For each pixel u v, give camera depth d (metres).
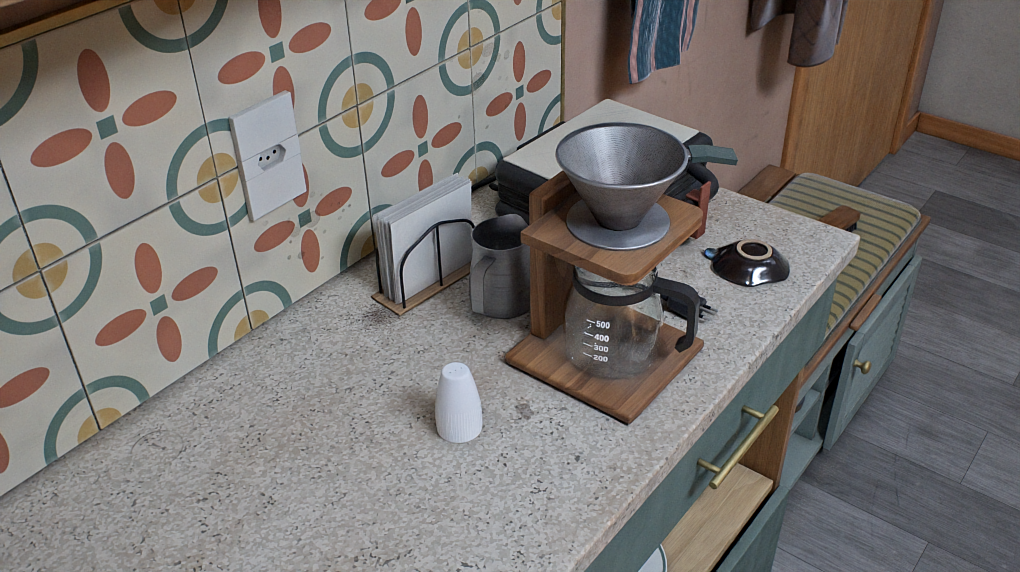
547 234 0.937
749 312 1.117
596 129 0.952
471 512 0.892
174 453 0.958
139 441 0.972
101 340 0.942
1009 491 2.022
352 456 0.951
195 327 1.034
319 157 1.091
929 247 2.736
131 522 0.889
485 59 1.265
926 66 3.139
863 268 1.888
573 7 1.401
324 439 0.970
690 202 1.175
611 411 0.978
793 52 1.879
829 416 2.131
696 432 0.984
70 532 0.881
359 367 1.055
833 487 2.044
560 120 1.465
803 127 2.391
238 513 0.896
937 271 2.645
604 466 0.934
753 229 1.253
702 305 1.111
